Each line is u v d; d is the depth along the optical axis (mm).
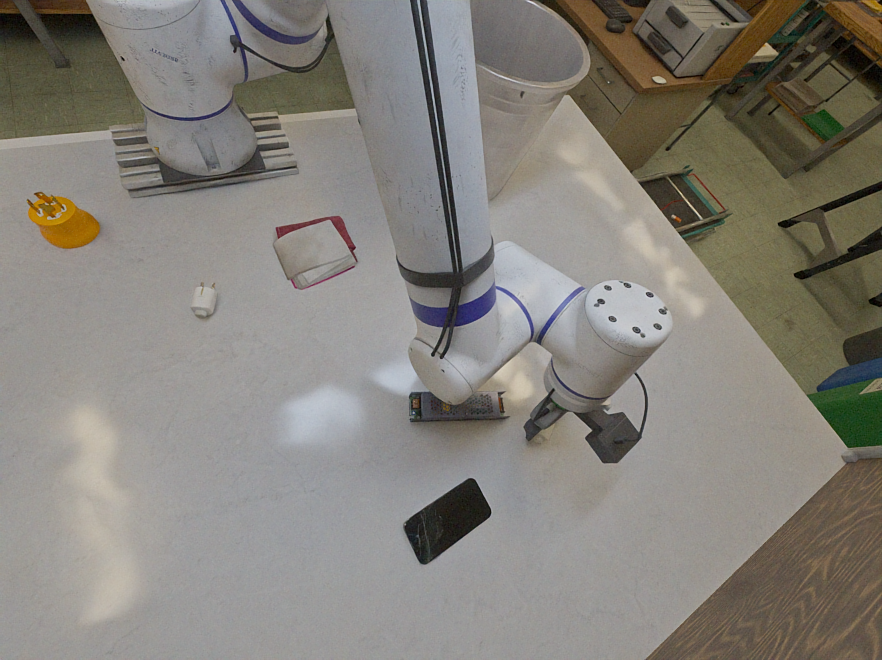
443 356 382
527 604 576
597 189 1059
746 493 749
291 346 663
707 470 751
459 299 344
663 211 2216
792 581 593
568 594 595
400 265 354
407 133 256
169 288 657
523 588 584
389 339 713
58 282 619
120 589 478
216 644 476
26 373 554
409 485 610
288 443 595
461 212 299
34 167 696
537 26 755
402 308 748
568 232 955
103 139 759
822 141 2782
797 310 2320
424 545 571
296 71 630
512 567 593
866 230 2944
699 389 835
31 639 441
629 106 1671
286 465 581
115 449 539
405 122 252
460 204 295
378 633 519
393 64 231
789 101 2904
